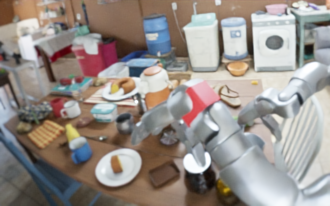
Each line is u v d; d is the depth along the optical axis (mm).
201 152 292
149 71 801
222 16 3325
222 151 222
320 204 149
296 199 166
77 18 4158
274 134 446
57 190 635
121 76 2854
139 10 3662
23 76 3618
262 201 172
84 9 3625
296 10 2753
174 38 3651
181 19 3524
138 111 953
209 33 2845
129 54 3659
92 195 1041
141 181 548
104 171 581
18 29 4552
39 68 4100
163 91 797
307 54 2690
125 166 611
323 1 2852
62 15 4271
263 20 2589
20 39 4271
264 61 2724
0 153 1199
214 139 233
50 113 973
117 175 568
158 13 3610
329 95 1920
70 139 709
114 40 3781
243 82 1148
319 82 429
